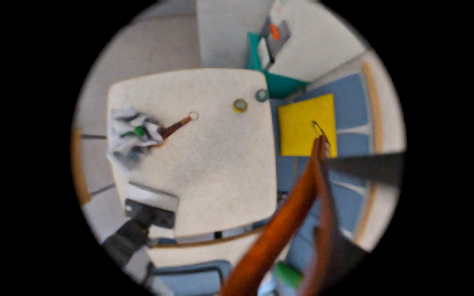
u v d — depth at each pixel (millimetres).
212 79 293
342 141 395
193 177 294
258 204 354
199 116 291
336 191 429
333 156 415
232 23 419
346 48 227
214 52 655
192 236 998
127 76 726
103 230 660
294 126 535
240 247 347
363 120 287
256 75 329
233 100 314
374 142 254
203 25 407
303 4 158
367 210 254
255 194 348
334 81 370
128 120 201
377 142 233
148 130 226
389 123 209
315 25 179
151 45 758
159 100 256
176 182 281
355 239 272
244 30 476
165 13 686
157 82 249
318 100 431
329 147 58
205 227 308
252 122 333
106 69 621
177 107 272
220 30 462
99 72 592
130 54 696
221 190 317
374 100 219
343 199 387
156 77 246
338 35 187
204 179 303
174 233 280
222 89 303
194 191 296
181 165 284
